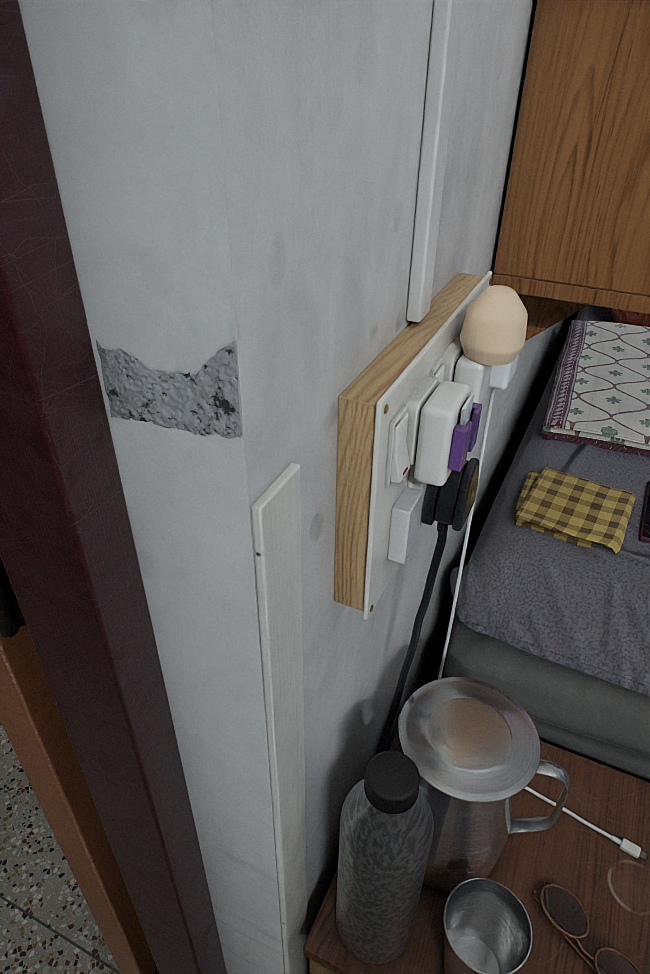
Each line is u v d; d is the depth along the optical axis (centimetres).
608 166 61.0
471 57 45.9
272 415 32.0
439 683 65.9
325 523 43.4
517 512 94.9
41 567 36.4
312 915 75.3
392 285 43.2
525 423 161.2
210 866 61.6
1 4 22.6
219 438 30.6
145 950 79.7
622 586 85.1
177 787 52.0
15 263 25.8
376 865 51.2
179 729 48.9
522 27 56.8
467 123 49.2
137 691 42.6
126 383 31.2
